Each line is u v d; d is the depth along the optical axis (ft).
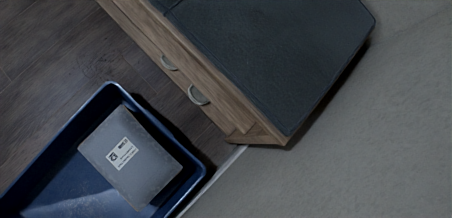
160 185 1.871
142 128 1.938
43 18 2.265
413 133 0.617
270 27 1.081
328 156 0.942
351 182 0.694
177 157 2.315
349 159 0.801
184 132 2.377
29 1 2.259
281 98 1.037
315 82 1.084
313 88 1.077
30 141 2.061
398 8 1.186
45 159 1.864
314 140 1.181
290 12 1.119
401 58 1.026
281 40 1.082
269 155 1.568
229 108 1.705
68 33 2.297
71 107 2.195
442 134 0.522
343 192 0.689
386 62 1.141
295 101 1.049
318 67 1.097
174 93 2.419
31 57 2.182
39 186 2.004
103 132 1.824
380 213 0.510
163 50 1.681
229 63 1.019
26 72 2.150
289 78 1.056
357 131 0.899
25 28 2.210
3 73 2.098
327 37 1.137
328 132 1.117
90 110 2.008
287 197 0.946
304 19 1.128
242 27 1.052
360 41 1.193
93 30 2.355
